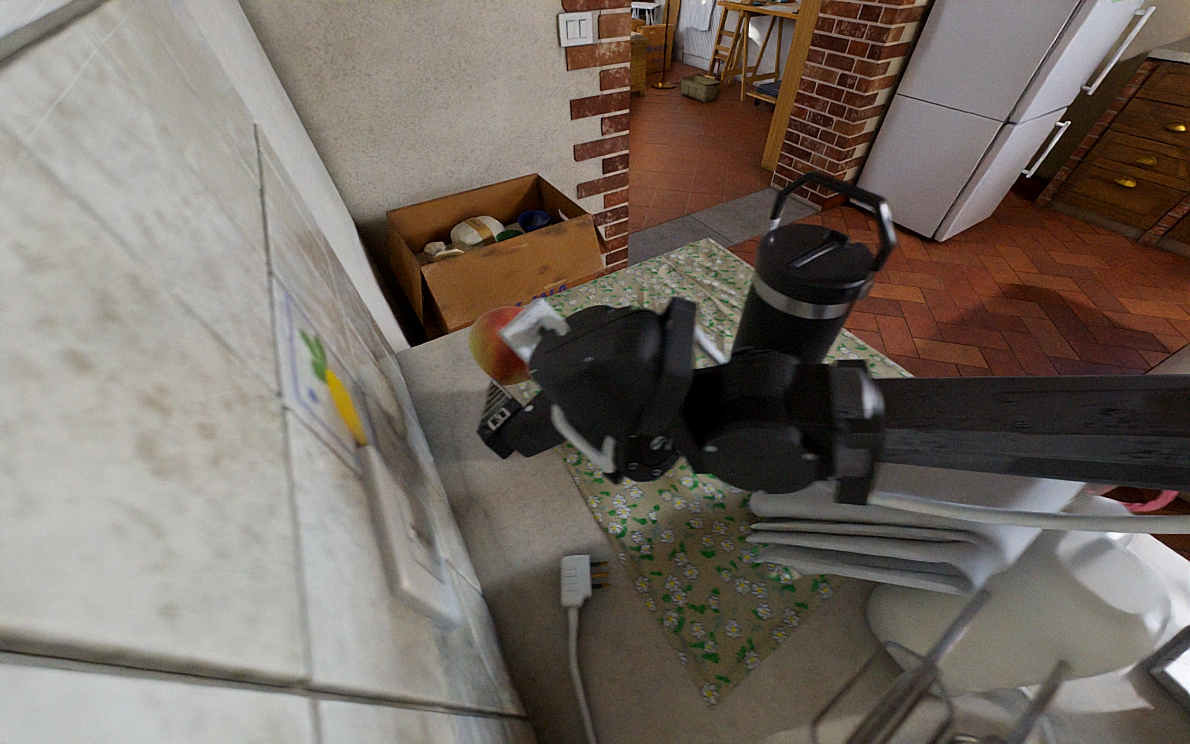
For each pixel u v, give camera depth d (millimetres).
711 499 445
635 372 189
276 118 607
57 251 81
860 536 287
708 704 328
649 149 3512
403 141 1226
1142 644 208
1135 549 414
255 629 86
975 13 1936
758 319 364
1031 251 2458
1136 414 152
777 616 370
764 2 4060
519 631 361
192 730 63
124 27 170
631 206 2802
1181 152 2259
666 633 360
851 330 1962
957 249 2466
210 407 106
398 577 170
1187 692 325
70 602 56
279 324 187
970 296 2152
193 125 197
